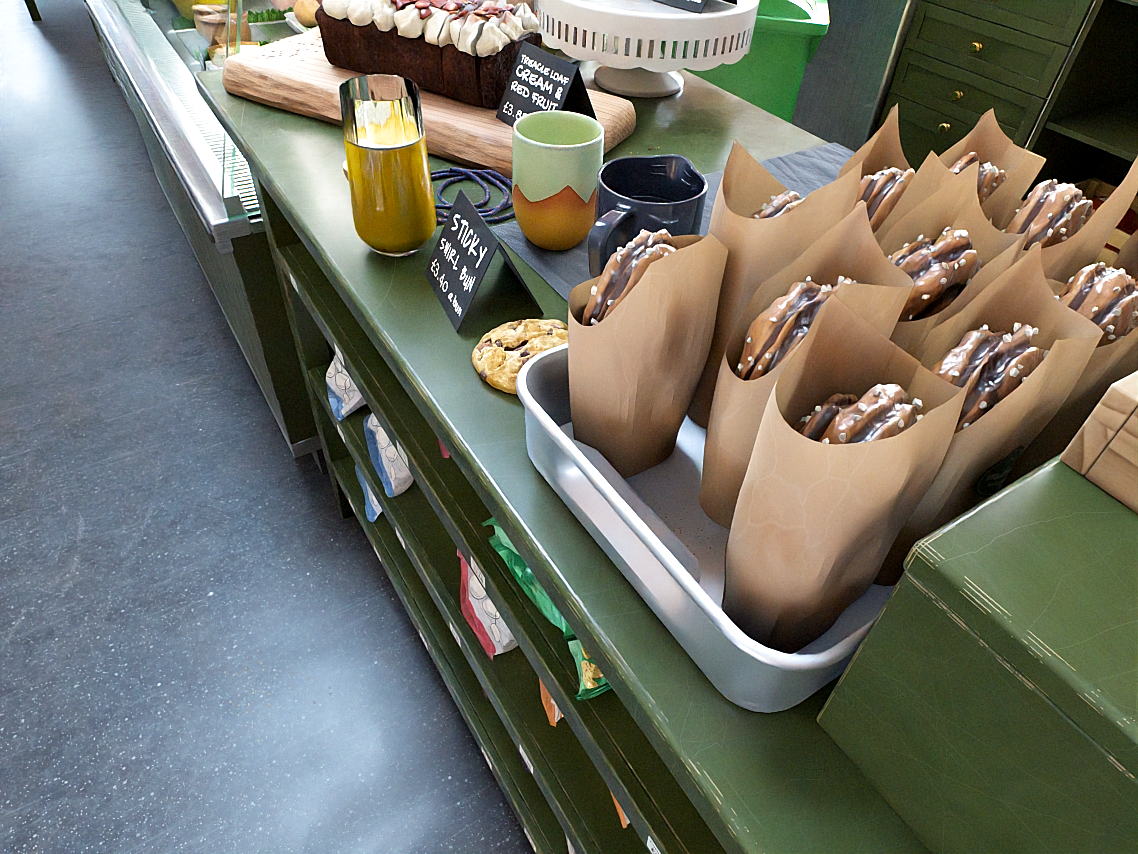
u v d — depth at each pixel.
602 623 0.422
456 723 1.300
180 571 1.495
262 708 1.300
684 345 0.438
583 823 0.788
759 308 0.424
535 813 1.012
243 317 1.501
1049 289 0.385
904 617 0.305
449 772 1.238
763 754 0.372
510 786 1.035
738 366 0.407
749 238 0.430
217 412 1.836
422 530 1.059
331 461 1.464
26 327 2.038
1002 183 0.532
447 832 1.171
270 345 1.404
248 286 1.309
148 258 2.323
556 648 0.669
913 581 0.294
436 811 1.193
